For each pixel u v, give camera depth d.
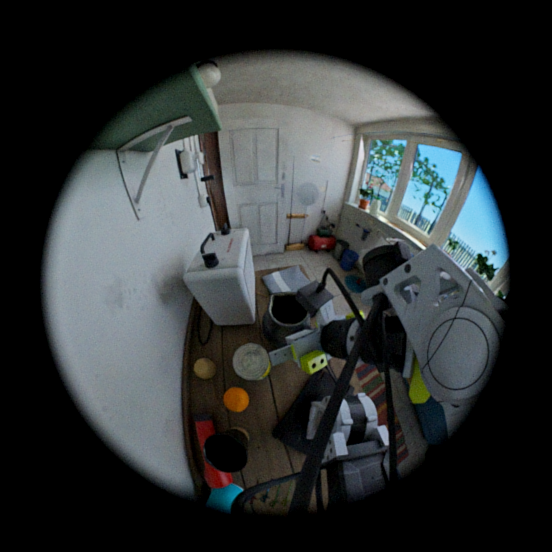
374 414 0.086
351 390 0.228
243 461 0.088
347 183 1.493
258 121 0.692
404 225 0.946
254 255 2.029
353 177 1.338
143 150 0.106
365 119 0.548
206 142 0.779
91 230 0.062
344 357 0.120
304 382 0.265
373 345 0.075
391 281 0.076
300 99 0.489
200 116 0.085
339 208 1.820
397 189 0.866
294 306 0.359
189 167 0.303
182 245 0.383
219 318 0.327
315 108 0.616
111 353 0.082
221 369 0.282
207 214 0.674
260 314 0.409
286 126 0.760
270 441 0.159
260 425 0.188
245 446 0.109
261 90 0.366
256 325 0.381
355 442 0.067
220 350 0.320
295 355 0.163
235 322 0.352
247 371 0.207
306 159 1.200
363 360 0.103
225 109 0.561
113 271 0.114
